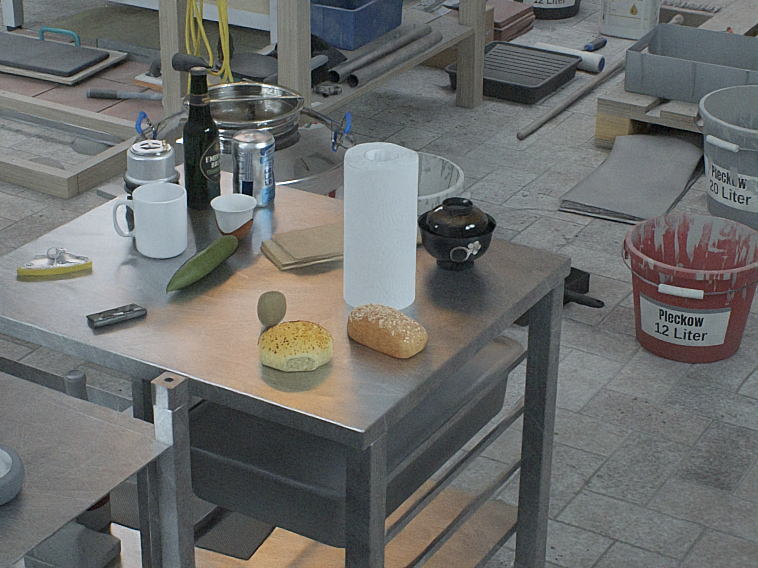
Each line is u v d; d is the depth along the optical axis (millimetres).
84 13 5754
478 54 4873
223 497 2367
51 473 1860
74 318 2350
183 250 2544
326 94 4276
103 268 2500
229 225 2571
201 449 2321
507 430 3280
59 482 1843
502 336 2640
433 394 2477
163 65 4245
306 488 2241
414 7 5326
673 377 3478
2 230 4115
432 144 4667
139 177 2617
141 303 2395
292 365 2209
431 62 5260
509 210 4251
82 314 2361
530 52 5240
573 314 3734
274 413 2149
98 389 3253
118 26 5624
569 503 3050
